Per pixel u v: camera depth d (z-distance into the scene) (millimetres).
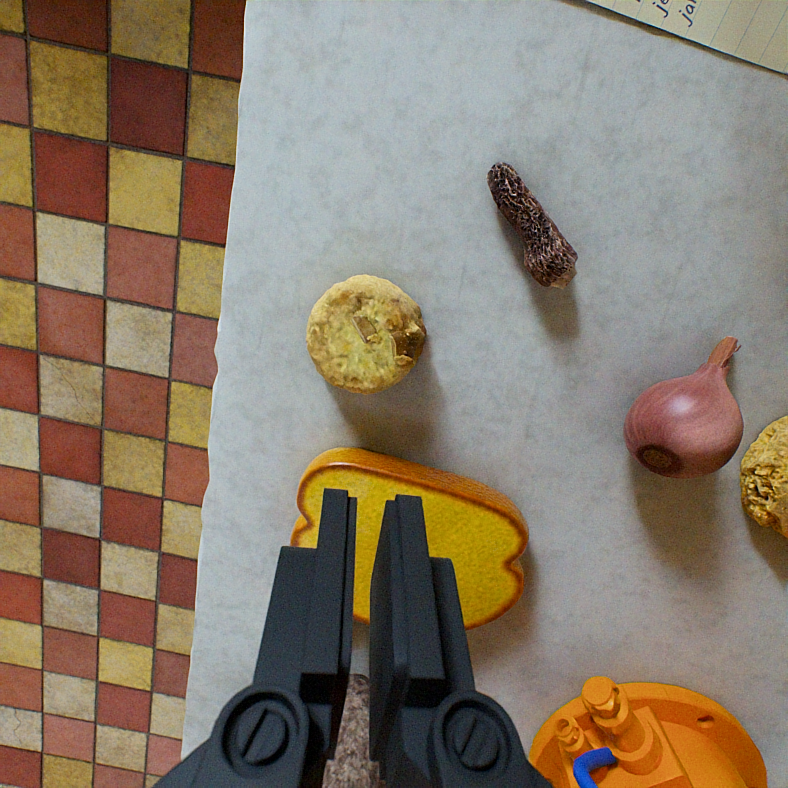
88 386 1083
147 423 1098
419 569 82
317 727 66
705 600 244
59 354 1067
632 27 180
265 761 58
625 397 219
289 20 188
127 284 1013
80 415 1105
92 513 1175
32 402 1105
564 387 220
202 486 1132
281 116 198
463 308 213
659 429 187
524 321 213
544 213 190
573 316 211
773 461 210
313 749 64
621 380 217
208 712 290
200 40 878
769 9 175
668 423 185
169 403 1083
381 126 196
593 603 249
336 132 198
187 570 1201
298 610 81
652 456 195
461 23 184
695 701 251
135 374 1067
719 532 234
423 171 199
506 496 233
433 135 195
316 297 217
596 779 234
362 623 264
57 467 1147
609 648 256
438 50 187
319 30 189
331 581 78
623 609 249
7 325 1057
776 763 268
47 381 1087
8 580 1249
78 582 1236
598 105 188
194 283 1002
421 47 187
